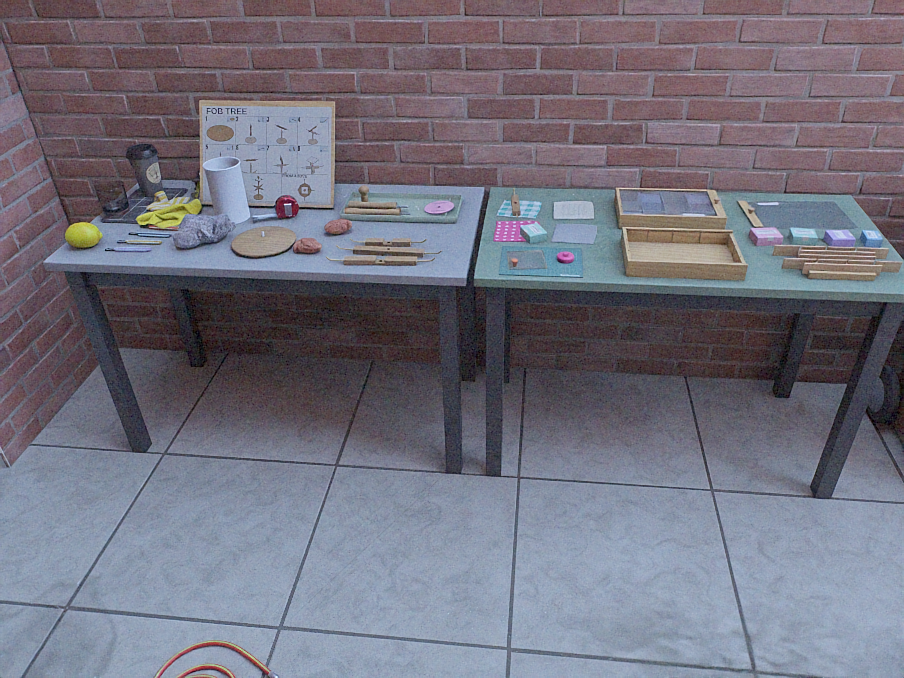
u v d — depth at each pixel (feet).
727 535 6.990
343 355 9.481
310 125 7.386
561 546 6.934
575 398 8.743
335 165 7.974
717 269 6.033
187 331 9.131
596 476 7.674
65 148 8.241
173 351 9.774
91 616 6.440
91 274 6.865
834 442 6.912
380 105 7.524
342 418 8.556
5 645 6.225
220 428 8.468
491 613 6.358
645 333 8.735
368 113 7.588
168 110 7.835
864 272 6.005
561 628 6.220
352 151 7.850
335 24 7.123
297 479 7.753
